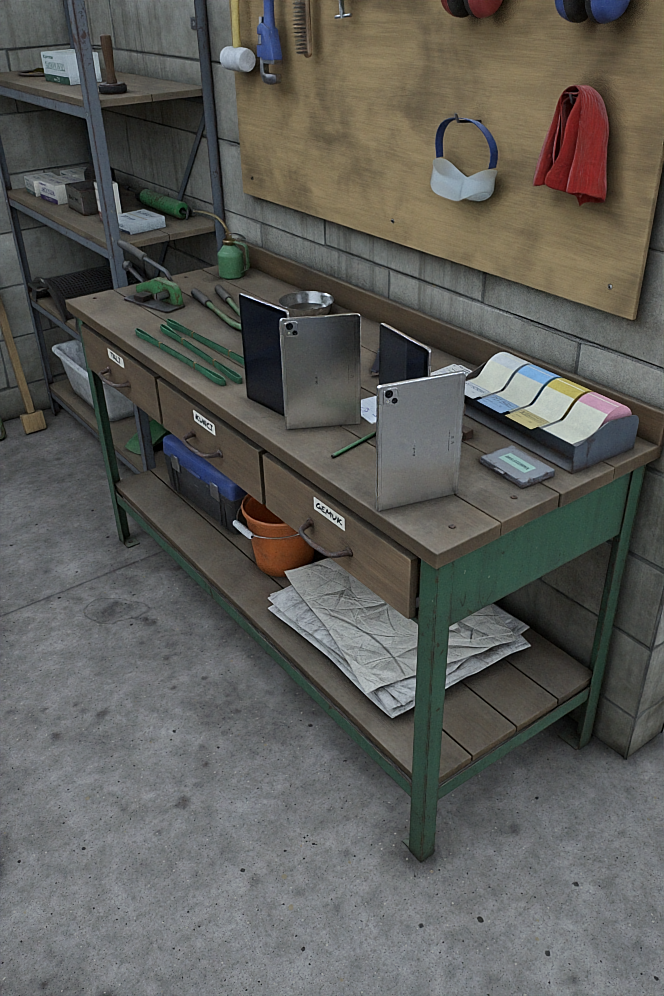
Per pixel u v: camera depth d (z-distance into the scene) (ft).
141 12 9.082
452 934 5.667
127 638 8.238
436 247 6.453
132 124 10.143
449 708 6.341
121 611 8.584
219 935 5.704
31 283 10.729
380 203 6.806
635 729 6.694
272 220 8.375
